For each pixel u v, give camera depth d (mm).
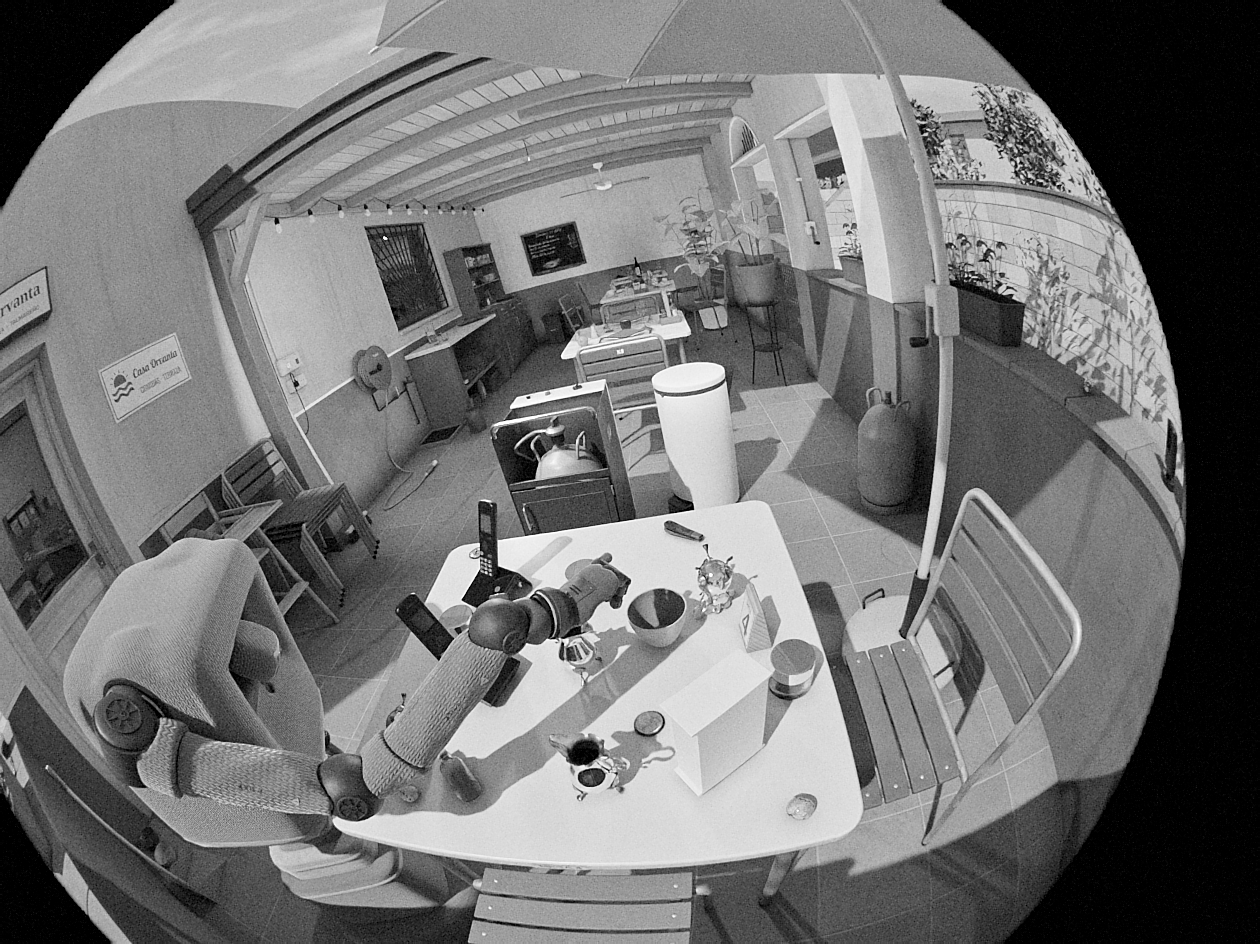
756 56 1082
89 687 373
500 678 787
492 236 6798
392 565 2777
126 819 1106
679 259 6542
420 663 909
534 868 1089
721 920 810
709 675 511
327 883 721
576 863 495
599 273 6876
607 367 2529
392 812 611
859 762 714
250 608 722
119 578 605
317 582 2837
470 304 5794
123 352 1621
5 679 697
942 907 518
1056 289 1754
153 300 1783
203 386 2199
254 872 1093
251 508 2018
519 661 817
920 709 742
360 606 2484
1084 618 643
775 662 617
